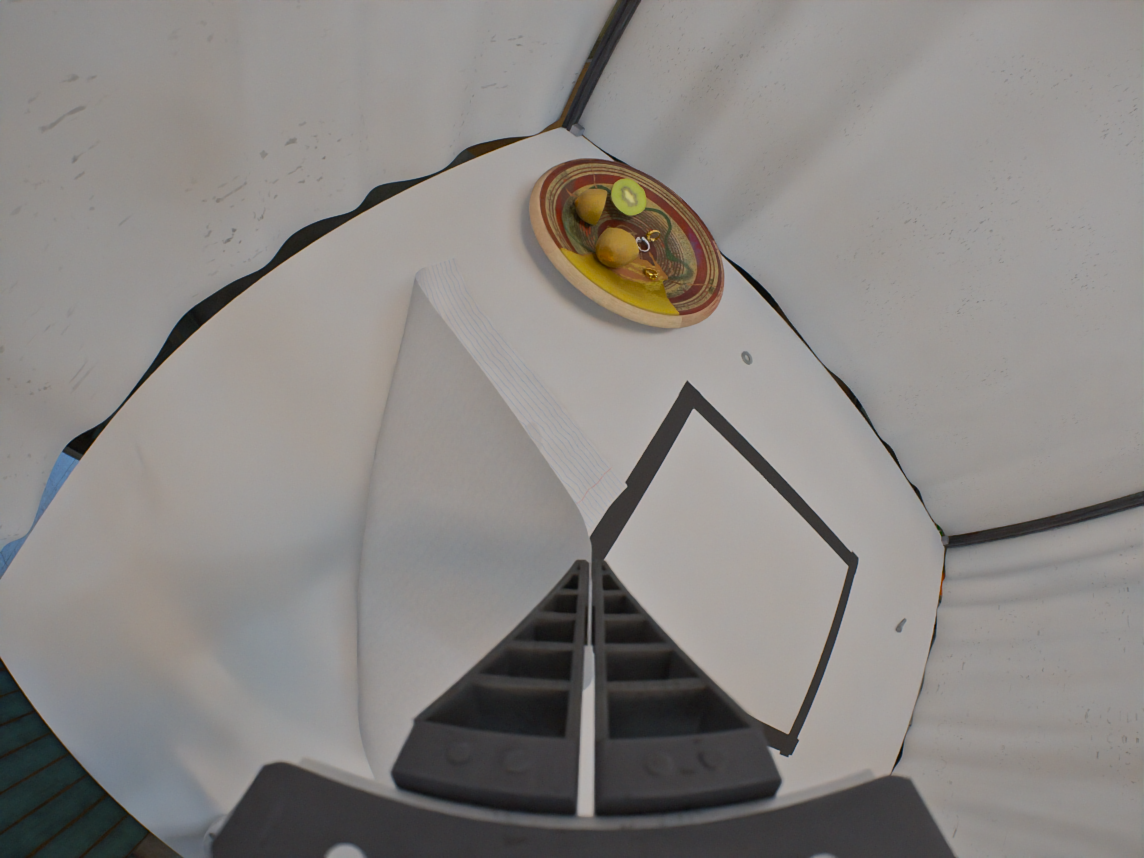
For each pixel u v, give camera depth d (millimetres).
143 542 192
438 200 441
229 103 158
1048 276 309
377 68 262
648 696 66
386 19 217
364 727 202
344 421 318
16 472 100
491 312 420
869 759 430
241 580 233
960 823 241
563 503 163
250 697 197
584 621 94
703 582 418
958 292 431
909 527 671
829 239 537
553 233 430
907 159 371
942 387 554
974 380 497
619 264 466
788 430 569
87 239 113
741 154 519
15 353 79
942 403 566
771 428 552
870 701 472
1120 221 170
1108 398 290
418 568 221
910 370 589
